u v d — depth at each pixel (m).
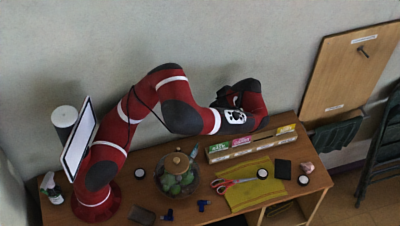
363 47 1.938
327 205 2.914
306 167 1.982
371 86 2.231
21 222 1.764
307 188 1.962
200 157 2.042
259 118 1.634
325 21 1.756
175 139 2.093
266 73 1.906
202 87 1.845
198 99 1.902
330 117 2.355
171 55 1.638
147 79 1.465
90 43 1.475
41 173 1.974
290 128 2.050
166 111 1.376
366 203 2.927
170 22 1.510
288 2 1.610
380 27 1.868
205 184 1.965
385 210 2.901
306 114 2.251
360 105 2.353
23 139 1.754
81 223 1.853
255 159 2.040
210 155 1.995
